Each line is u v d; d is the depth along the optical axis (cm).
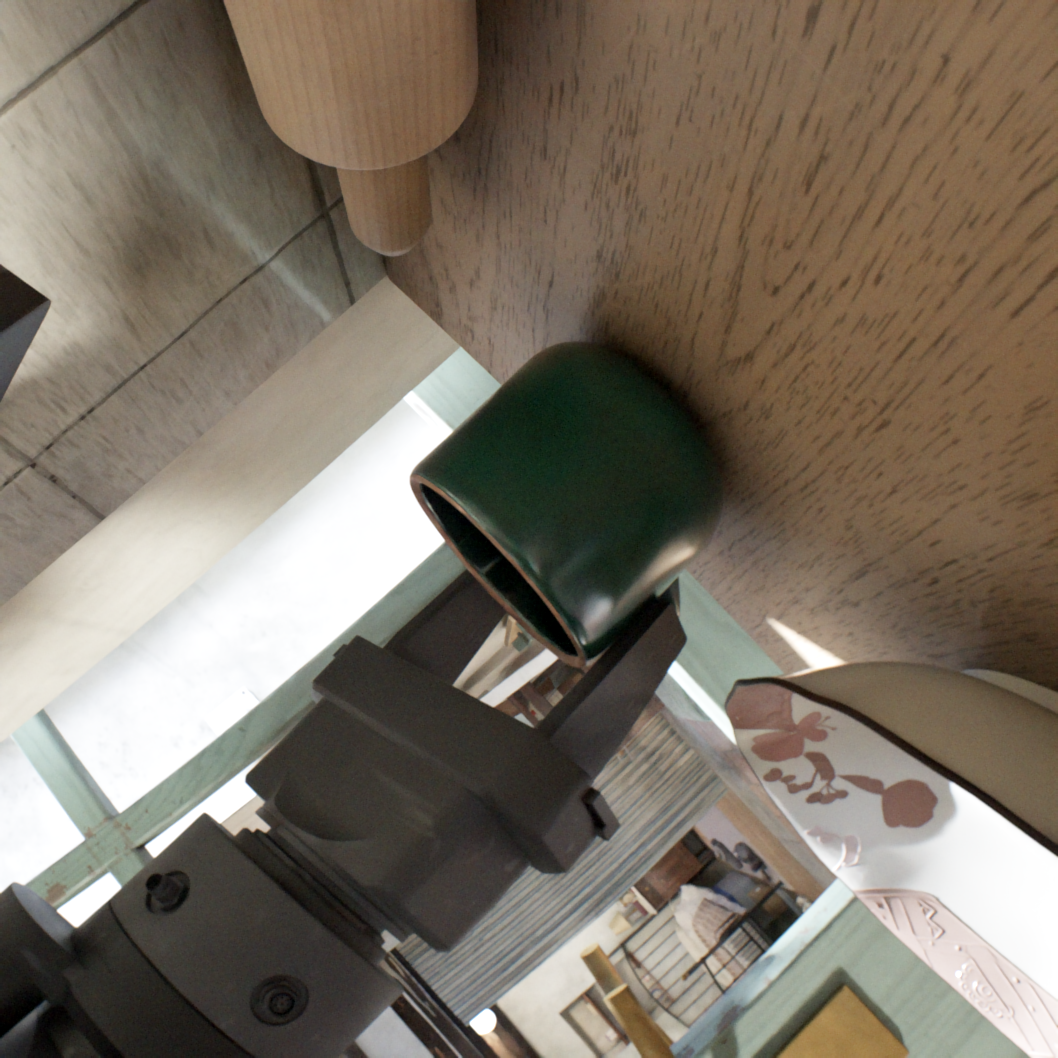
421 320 56.7
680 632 28.6
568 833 24.6
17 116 26.1
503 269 33.8
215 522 57.5
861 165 14.9
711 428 27.7
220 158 33.0
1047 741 16.5
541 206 27.9
